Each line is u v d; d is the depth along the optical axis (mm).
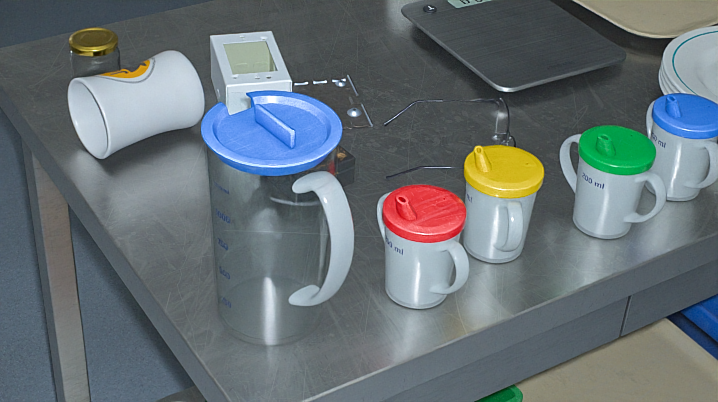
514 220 1210
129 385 2212
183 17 1533
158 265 1123
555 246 1178
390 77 1433
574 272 1146
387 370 1028
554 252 1170
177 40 1482
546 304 1108
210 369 1014
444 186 1253
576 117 1380
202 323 1061
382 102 1385
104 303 2394
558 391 1912
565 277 1139
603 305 1164
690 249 1197
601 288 1145
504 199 1239
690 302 1382
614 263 1161
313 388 1002
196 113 1278
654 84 1452
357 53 1478
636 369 1963
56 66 1415
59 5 3434
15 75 1394
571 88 1434
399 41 1509
